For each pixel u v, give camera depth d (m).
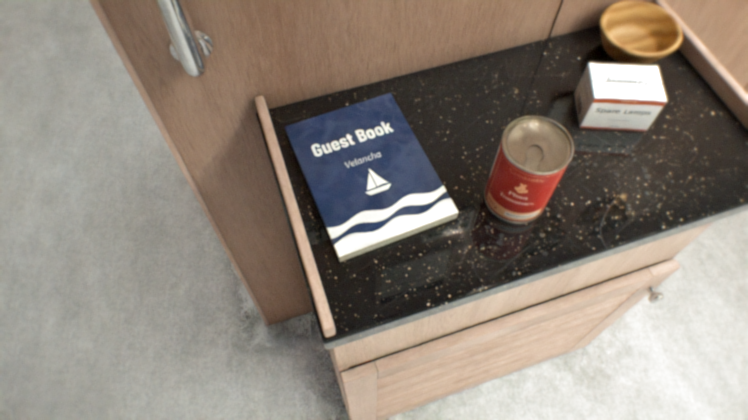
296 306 1.373
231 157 0.803
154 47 0.602
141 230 1.567
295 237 0.641
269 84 0.705
